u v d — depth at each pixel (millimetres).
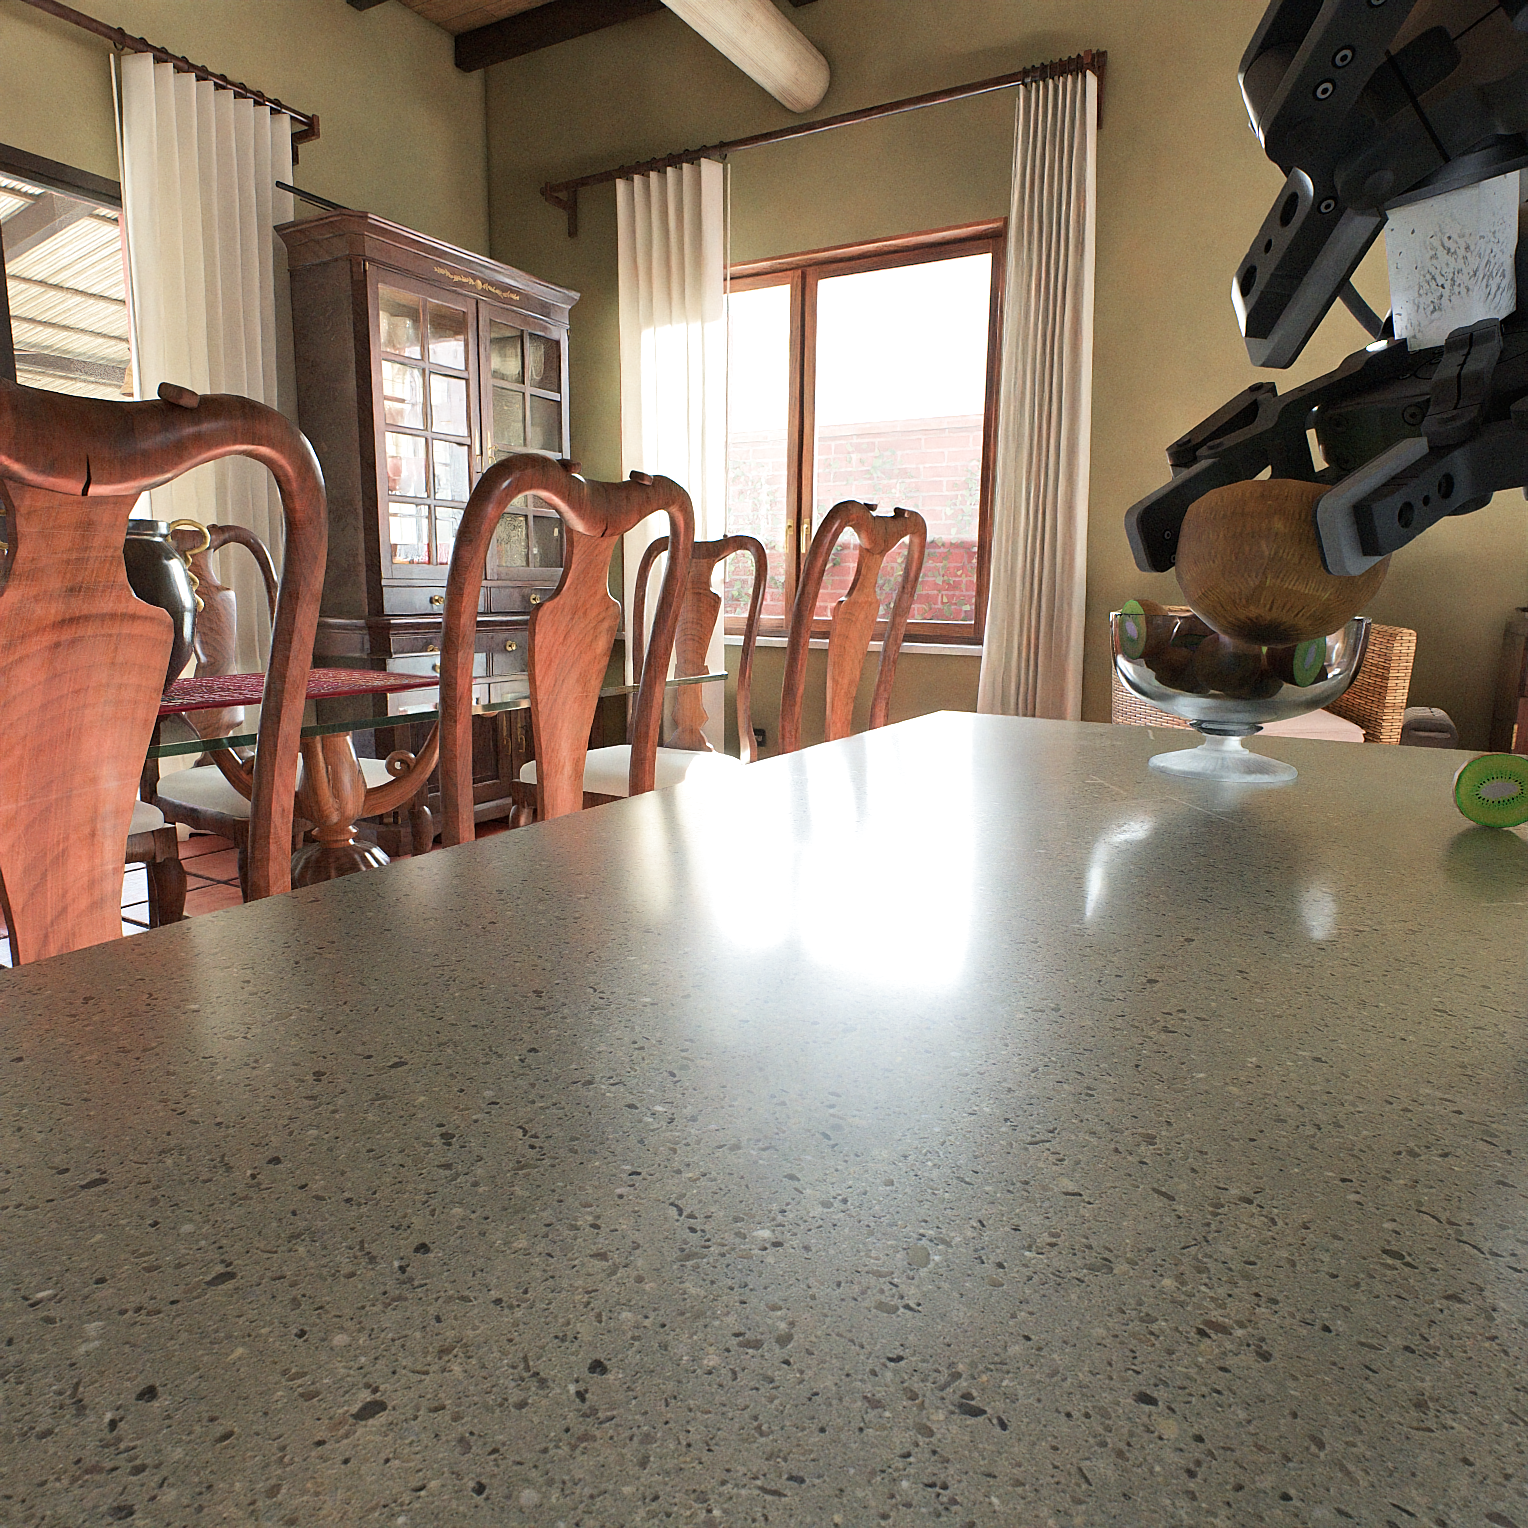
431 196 4383
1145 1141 319
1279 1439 207
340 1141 313
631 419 4240
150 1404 213
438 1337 233
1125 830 729
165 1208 279
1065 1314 242
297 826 2180
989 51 3481
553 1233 270
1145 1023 405
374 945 482
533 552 4134
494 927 509
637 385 4229
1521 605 2960
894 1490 195
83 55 3191
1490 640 3008
